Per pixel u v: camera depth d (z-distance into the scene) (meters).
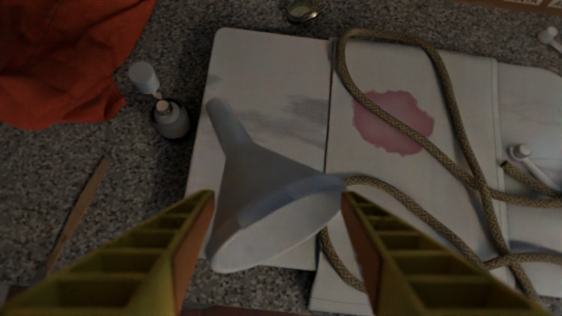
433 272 0.097
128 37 0.499
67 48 0.481
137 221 0.446
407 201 0.407
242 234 0.185
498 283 0.081
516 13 0.578
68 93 0.457
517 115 0.462
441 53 0.476
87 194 0.445
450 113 0.450
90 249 0.433
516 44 0.561
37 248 0.429
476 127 0.451
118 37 0.493
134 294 0.075
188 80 0.505
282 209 0.194
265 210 0.128
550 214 0.427
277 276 0.438
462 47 0.552
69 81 0.466
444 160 0.425
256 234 0.190
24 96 0.437
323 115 0.444
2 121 0.453
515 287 0.400
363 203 0.141
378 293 0.097
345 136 0.436
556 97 0.474
